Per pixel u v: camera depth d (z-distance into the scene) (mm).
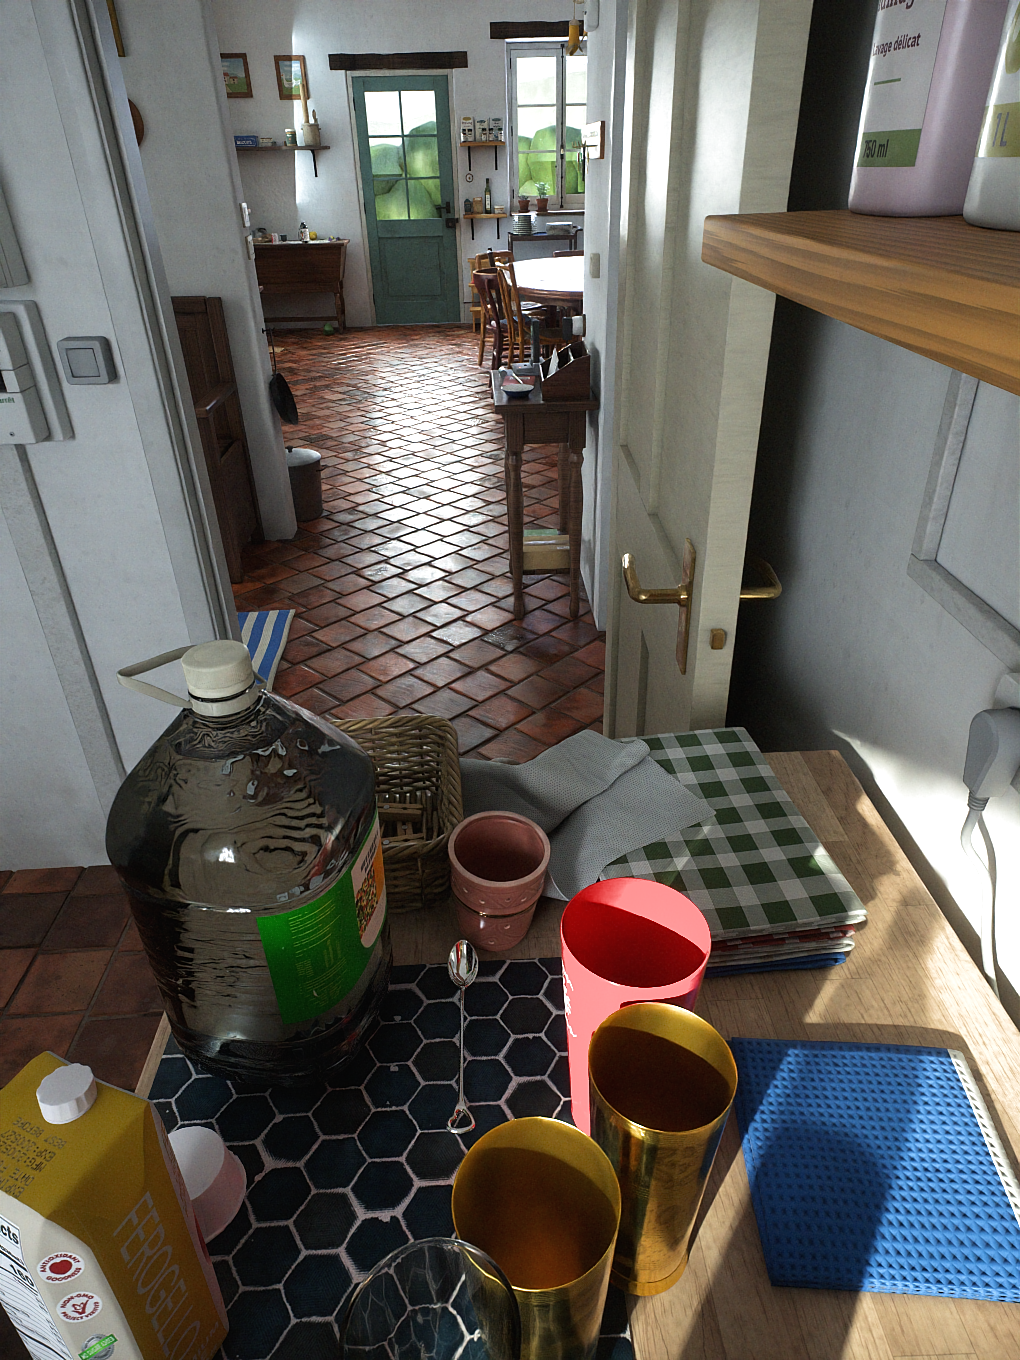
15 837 2093
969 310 282
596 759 806
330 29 7975
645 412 1264
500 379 3117
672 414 1128
